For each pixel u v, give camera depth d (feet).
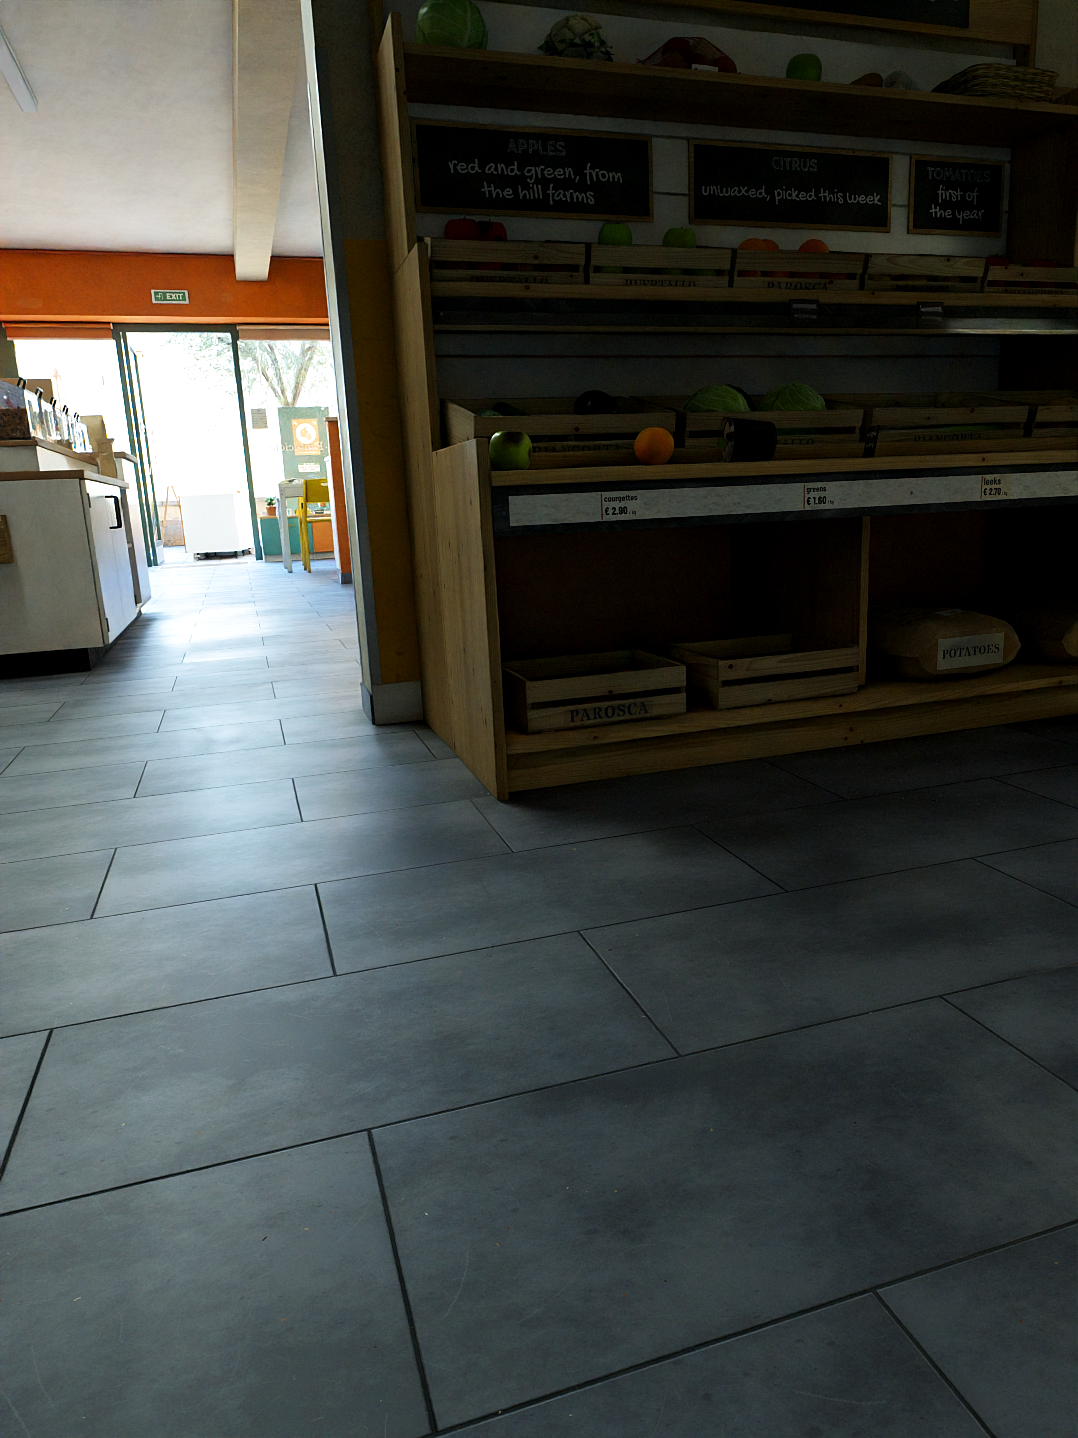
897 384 8.678
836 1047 3.061
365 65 6.909
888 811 5.235
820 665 6.472
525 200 7.344
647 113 7.398
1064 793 5.398
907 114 7.660
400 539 7.654
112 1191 2.558
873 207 8.235
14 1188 2.587
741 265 6.925
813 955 3.668
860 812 5.240
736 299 6.954
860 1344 2.000
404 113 6.280
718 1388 1.917
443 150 7.095
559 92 6.941
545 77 6.683
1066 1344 1.978
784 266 7.027
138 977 3.741
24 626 10.913
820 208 8.089
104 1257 2.330
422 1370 1.987
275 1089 2.975
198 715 8.566
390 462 7.512
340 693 9.280
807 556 7.341
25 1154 2.724
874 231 8.286
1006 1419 1.827
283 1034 3.286
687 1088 2.886
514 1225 2.372
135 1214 2.469
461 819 5.429
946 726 6.819
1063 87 8.584
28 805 6.080
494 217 7.326
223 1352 2.051
